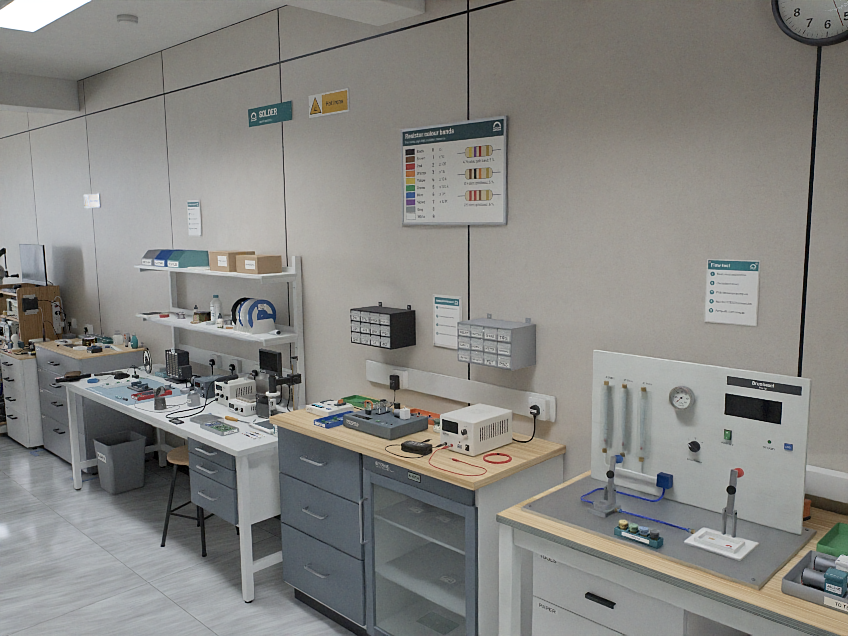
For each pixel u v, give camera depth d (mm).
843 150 2080
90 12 3918
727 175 2316
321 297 3869
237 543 4067
